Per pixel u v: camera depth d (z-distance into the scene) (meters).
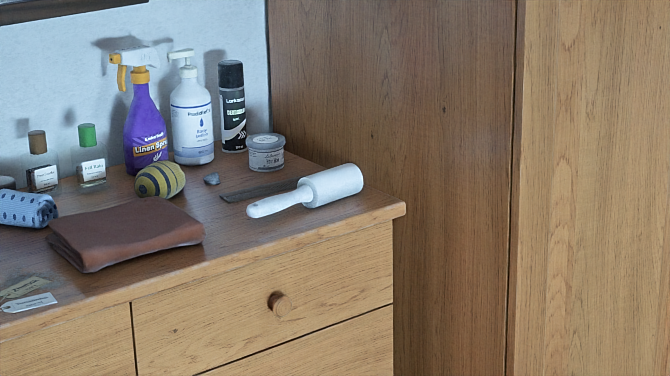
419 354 2.143
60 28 2.055
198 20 2.217
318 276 1.913
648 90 1.967
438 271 2.044
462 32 1.858
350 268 1.950
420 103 1.980
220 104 2.193
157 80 2.198
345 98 2.145
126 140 2.082
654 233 2.084
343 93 2.146
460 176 1.941
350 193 1.975
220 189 2.035
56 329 1.646
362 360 2.024
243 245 1.808
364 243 1.955
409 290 2.123
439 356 2.097
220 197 1.997
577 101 1.866
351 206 1.948
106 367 1.713
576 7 1.809
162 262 1.755
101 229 1.796
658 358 2.204
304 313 1.916
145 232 1.793
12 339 1.609
